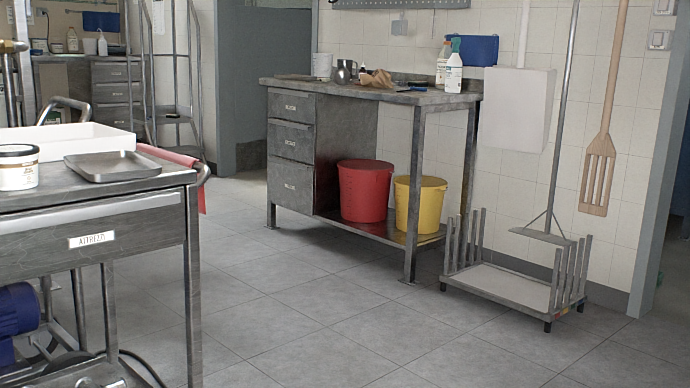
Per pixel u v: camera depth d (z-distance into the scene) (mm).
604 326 2552
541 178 2872
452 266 2882
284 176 3465
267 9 4954
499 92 2874
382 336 2398
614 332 2503
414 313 2608
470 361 2235
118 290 2734
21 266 1122
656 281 2698
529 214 2947
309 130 3244
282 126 3408
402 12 3302
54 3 5409
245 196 4369
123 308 2561
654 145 2486
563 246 2667
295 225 3748
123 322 2439
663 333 2510
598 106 2626
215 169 4976
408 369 2166
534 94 2746
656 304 2789
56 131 1592
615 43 2453
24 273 1129
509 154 2976
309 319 2519
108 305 1787
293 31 5188
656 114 2462
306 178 3324
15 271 1117
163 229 1310
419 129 2724
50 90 5536
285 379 2077
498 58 2940
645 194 2541
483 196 3123
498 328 2500
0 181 1106
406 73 3339
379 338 2381
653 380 2155
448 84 2897
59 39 5499
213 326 2431
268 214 3671
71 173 1264
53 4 5405
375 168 3207
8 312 1783
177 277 2899
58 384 1724
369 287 2861
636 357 2309
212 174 5004
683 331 2534
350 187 3203
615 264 2678
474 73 3050
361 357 2236
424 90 2921
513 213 3011
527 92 2769
